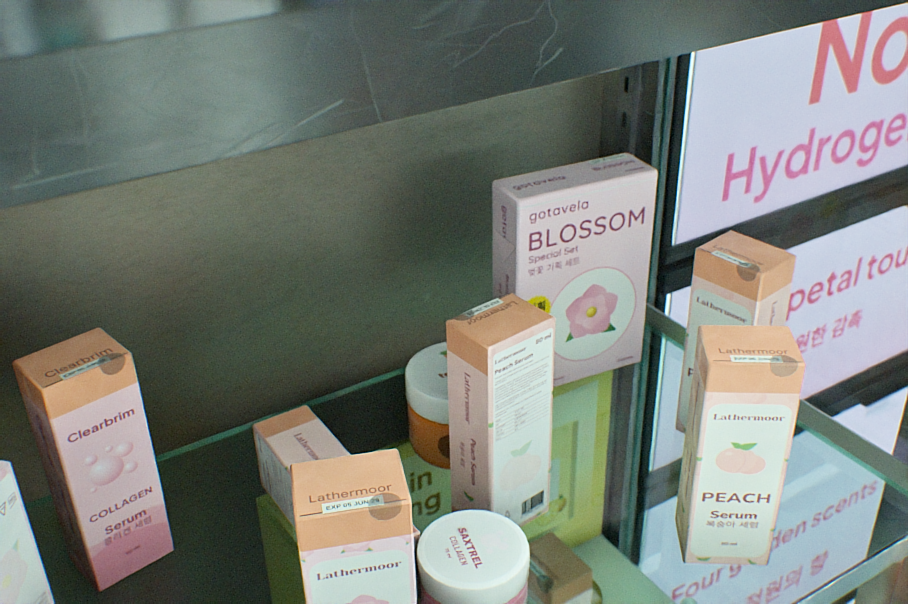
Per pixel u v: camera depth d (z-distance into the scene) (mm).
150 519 610
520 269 711
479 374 573
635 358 805
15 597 492
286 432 652
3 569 480
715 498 588
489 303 598
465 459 619
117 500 588
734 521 597
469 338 569
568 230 714
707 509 593
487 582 539
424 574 549
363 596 471
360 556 458
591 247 731
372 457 475
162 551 626
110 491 582
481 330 572
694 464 581
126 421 572
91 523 581
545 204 694
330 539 449
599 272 746
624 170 725
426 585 552
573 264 731
